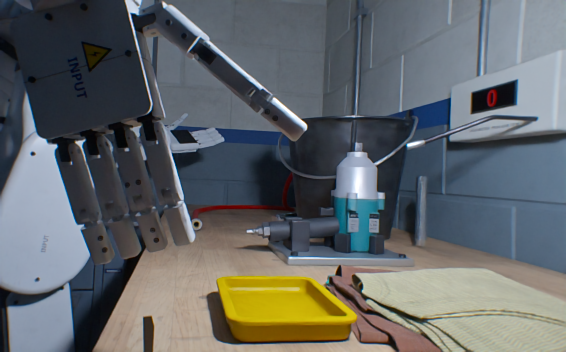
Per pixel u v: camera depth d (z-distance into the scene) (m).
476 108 0.798
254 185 1.782
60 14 0.270
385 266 0.641
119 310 0.393
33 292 0.645
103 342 0.320
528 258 0.737
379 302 0.384
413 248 0.827
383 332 0.346
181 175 1.732
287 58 1.818
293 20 1.826
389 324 0.361
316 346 0.327
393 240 0.925
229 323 0.344
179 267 0.576
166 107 1.728
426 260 0.707
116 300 1.090
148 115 0.273
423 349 0.324
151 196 0.284
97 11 0.267
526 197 0.744
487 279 0.452
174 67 1.738
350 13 1.590
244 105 1.782
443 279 0.435
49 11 0.271
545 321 0.360
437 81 1.013
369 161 0.699
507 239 0.781
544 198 0.710
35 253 0.643
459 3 0.950
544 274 0.651
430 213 1.016
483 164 0.848
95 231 0.287
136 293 0.448
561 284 0.595
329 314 0.383
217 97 1.764
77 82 0.269
